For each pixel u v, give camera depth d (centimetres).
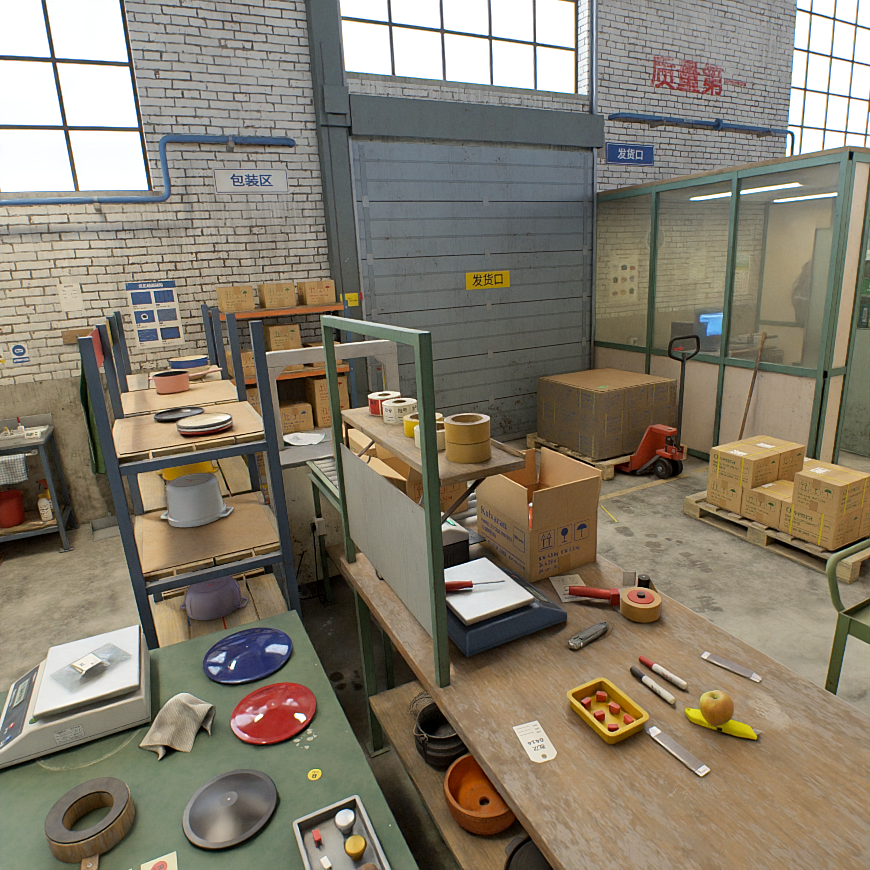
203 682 148.4
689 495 461.2
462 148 529.6
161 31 415.2
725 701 121.2
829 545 336.4
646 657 149.1
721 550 372.4
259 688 143.7
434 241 538.4
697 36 628.1
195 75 431.4
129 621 328.1
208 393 258.0
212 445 181.6
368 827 103.9
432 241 537.5
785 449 391.1
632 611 163.3
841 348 431.6
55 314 427.2
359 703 256.9
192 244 457.6
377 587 189.9
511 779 115.5
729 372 499.6
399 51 509.6
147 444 181.0
